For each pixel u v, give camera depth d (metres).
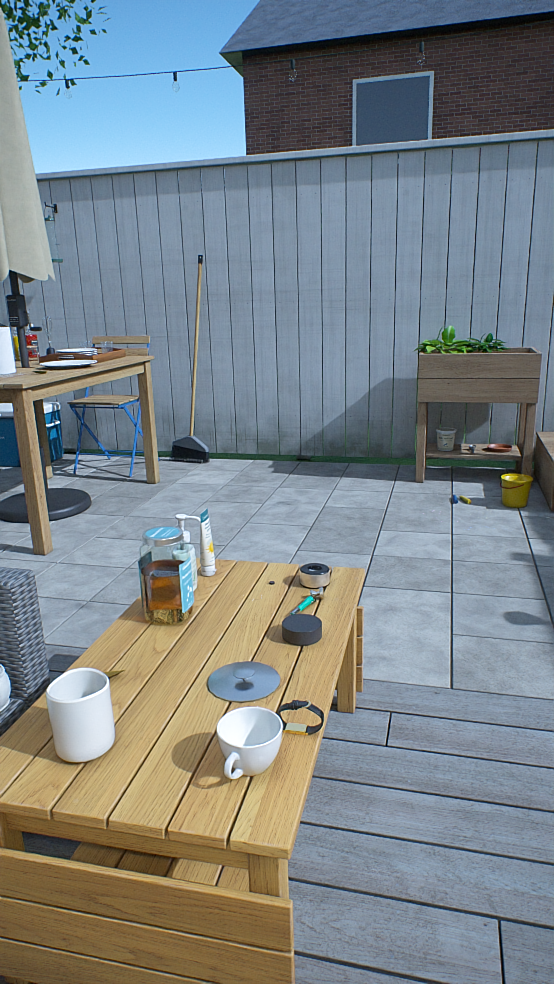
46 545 2.860
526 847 1.288
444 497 3.498
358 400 4.151
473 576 2.520
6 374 2.993
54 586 2.545
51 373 2.977
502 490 3.328
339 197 3.839
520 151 3.553
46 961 1.001
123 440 4.634
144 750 1.011
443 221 3.742
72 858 1.132
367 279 3.931
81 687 1.037
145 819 0.876
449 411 4.034
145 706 1.121
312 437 4.293
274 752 0.936
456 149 3.624
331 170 3.808
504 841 1.304
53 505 3.361
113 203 4.171
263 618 1.415
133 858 1.128
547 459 3.389
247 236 4.029
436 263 3.813
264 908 0.870
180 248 4.149
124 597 2.431
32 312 4.523
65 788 0.941
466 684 1.829
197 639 1.336
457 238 3.749
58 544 2.988
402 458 4.376
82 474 4.193
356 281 3.949
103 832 0.936
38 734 1.056
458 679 1.854
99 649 1.309
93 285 4.360
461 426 4.043
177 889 0.896
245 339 4.215
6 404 4.548
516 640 2.059
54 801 0.915
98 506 3.525
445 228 3.750
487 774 1.486
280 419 4.311
